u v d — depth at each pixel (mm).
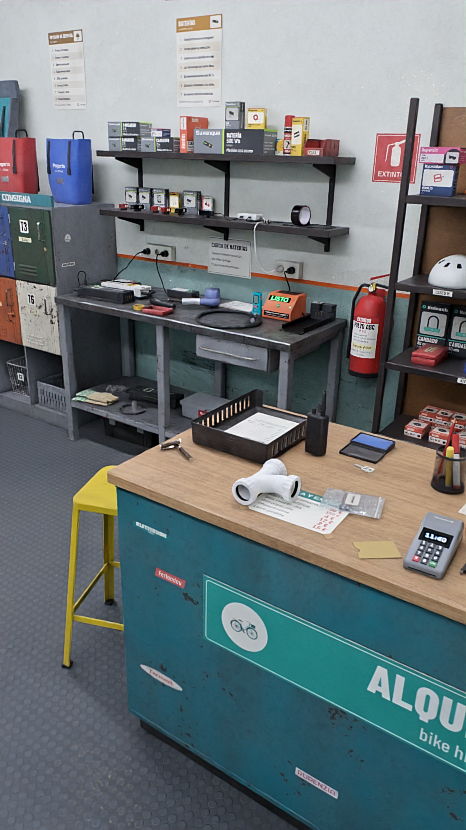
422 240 2932
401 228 2673
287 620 1448
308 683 1472
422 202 2593
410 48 2747
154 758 1901
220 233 3584
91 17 3632
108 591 2528
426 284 2740
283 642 1477
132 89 3623
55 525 3064
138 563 1702
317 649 1423
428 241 2947
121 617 2471
